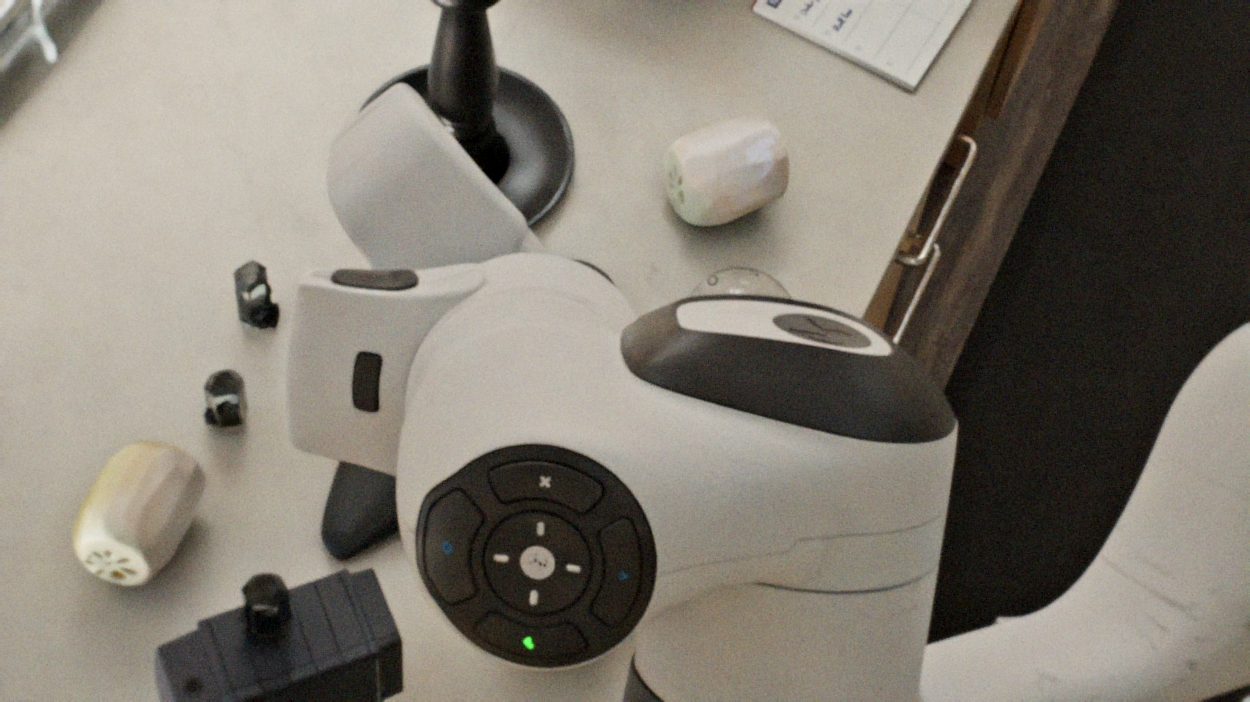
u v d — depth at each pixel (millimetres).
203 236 1474
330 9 1590
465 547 612
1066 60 2831
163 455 1306
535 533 609
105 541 1280
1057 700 733
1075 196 2697
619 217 1511
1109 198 2701
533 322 697
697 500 621
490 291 725
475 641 624
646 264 1492
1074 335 2586
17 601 1320
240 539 1354
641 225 1509
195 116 1528
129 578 1306
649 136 1551
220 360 1423
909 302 1784
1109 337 2588
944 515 677
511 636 618
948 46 1620
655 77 1581
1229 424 762
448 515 613
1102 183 2713
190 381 1412
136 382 1409
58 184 1487
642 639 696
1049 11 2875
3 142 1502
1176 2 2888
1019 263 2640
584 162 1534
